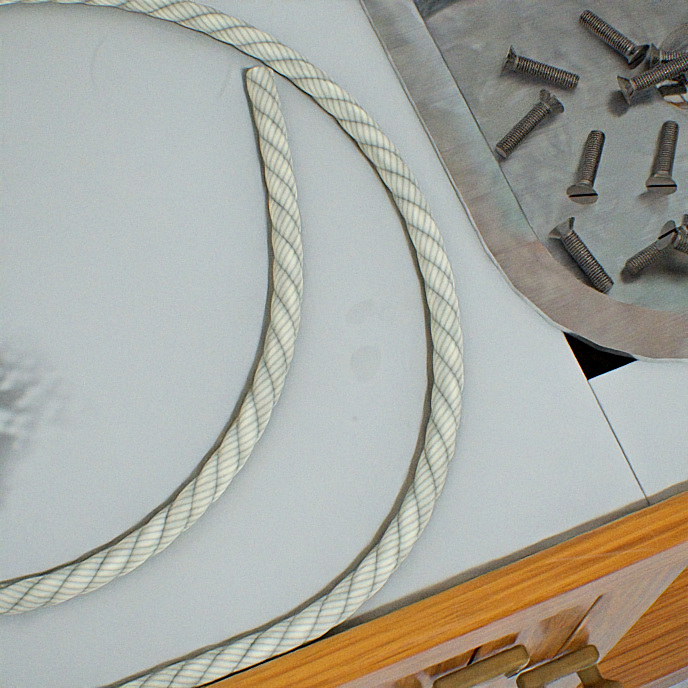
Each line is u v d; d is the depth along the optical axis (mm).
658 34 767
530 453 542
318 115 588
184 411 546
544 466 541
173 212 573
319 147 583
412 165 581
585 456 542
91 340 555
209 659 507
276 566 528
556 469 541
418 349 556
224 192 576
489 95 754
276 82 593
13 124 586
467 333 558
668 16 771
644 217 732
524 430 545
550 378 552
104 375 551
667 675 1233
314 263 567
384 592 525
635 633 871
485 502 536
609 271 722
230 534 531
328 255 568
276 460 541
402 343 556
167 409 547
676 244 710
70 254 567
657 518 520
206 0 605
